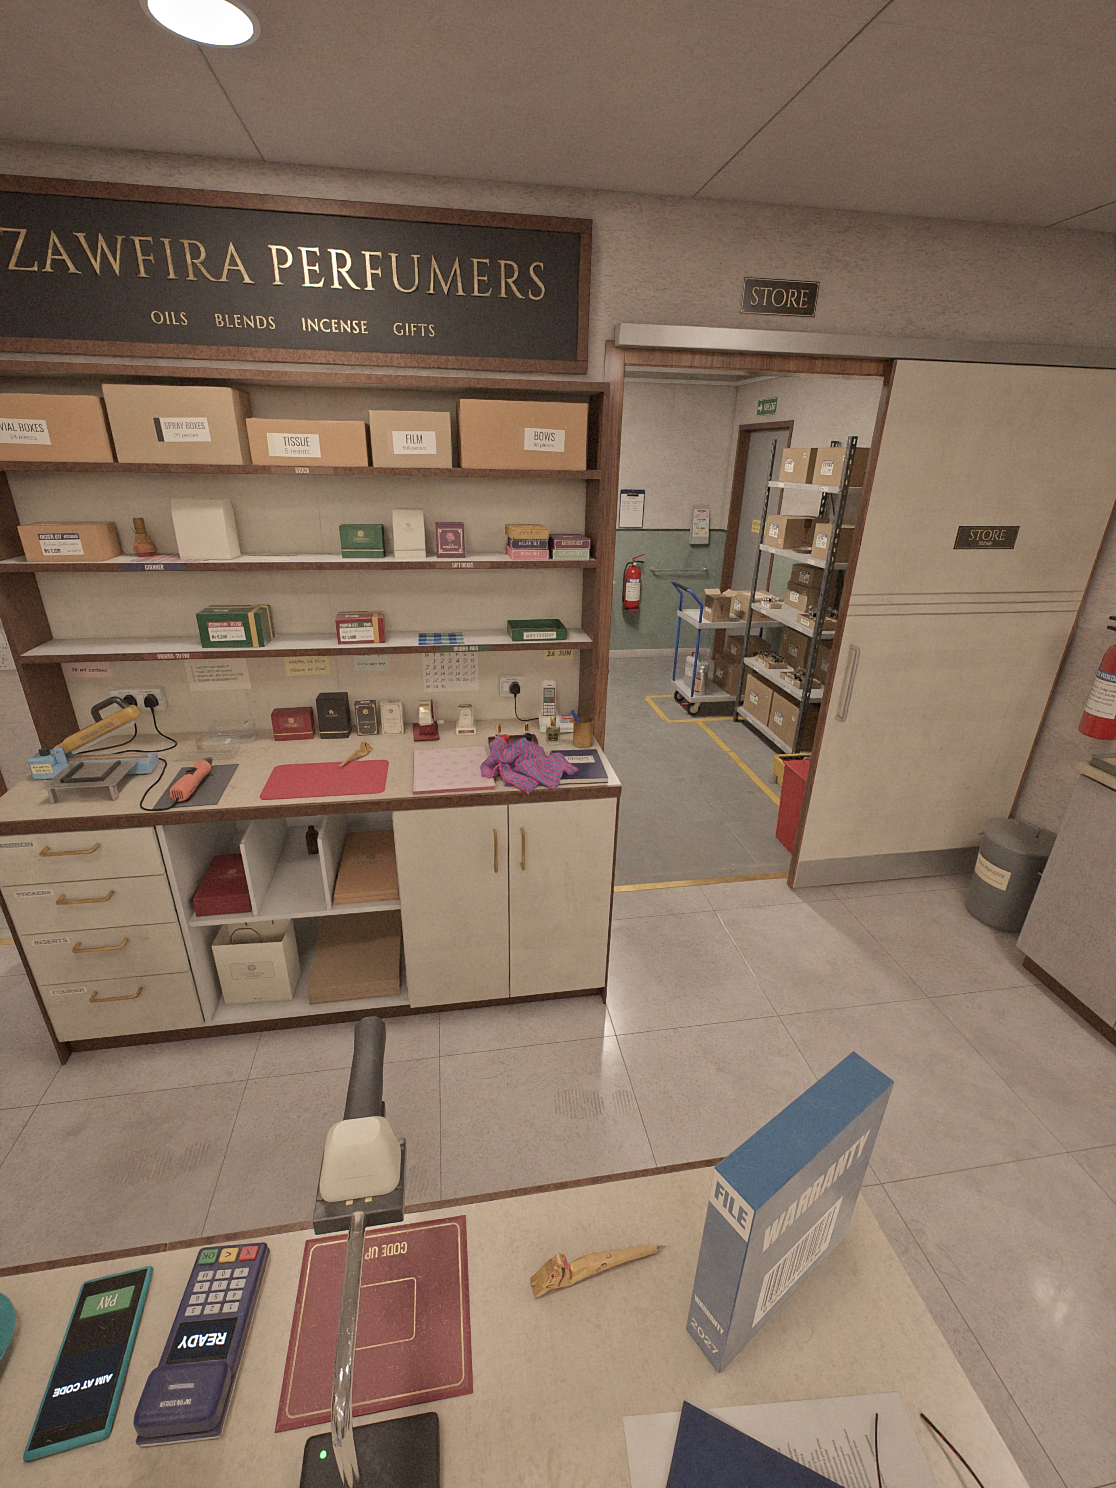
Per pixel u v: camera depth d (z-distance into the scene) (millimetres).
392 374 1840
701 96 1426
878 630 2592
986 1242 1688
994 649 2713
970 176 1798
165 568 1941
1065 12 1139
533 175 1847
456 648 2176
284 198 1803
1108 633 2629
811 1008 2398
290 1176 1809
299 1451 654
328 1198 634
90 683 2231
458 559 2104
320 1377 704
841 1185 748
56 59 1336
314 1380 702
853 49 1253
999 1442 669
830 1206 750
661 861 3251
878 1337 747
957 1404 695
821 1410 688
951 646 2674
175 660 2246
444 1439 664
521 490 2209
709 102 1450
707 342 2081
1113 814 2161
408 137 1638
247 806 1871
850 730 2756
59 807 1847
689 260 2042
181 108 1520
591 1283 791
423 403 2061
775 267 2087
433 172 1840
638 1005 2396
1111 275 2261
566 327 2044
